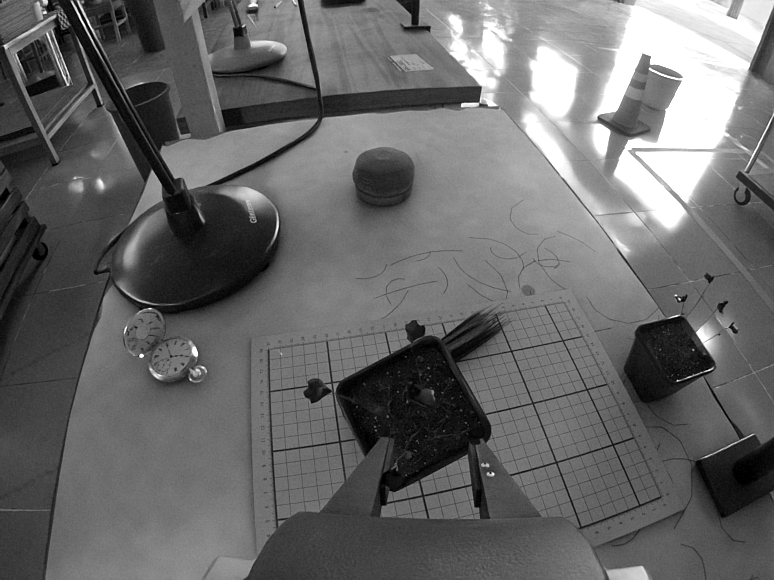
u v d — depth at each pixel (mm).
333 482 272
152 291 361
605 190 1800
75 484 257
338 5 1213
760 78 3600
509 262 420
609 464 278
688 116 2504
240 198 445
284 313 373
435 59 827
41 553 765
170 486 265
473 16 3950
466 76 762
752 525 238
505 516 105
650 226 1638
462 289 395
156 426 295
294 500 262
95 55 250
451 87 723
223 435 294
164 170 346
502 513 107
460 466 281
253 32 1010
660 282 1420
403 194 470
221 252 386
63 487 254
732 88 3134
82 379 318
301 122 620
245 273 382
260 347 344
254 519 255
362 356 341
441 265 415
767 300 1366
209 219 412
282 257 420
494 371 333
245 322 365
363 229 449
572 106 2420
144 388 316
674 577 222
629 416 303
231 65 770
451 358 188
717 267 1483
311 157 548
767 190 1611
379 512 126
